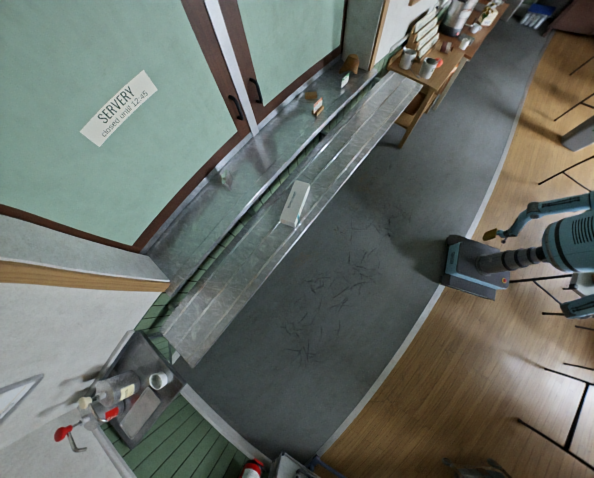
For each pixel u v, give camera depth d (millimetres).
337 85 1252
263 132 1184
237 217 1056
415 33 1275
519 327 1524
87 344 686
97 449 709
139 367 914
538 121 2108
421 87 1341
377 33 1019
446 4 1505
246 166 1126
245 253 1101
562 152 1957
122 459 740
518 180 1905
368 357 1604
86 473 627
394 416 1452
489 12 1454
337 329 1686
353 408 1502
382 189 1995
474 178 1951
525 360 1436
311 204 1146
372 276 1780
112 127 553
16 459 564
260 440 1476
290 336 1700
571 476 1163
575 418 1047
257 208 1291
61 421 695
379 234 1876
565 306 856
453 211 1875
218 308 1032
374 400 1505
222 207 1068
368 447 1397
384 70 1494
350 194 2007
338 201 1996
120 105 531
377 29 998
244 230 1137
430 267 1755
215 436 1334
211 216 1059
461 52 1479
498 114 2168
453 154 2046
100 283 600
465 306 1635
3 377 429
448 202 1904
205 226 1046
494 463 1186
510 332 1524
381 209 1939
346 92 1227
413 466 1306
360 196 1993
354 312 1712
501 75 2377
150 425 827
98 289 604
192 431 1240
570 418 1255
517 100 2225
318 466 1381
